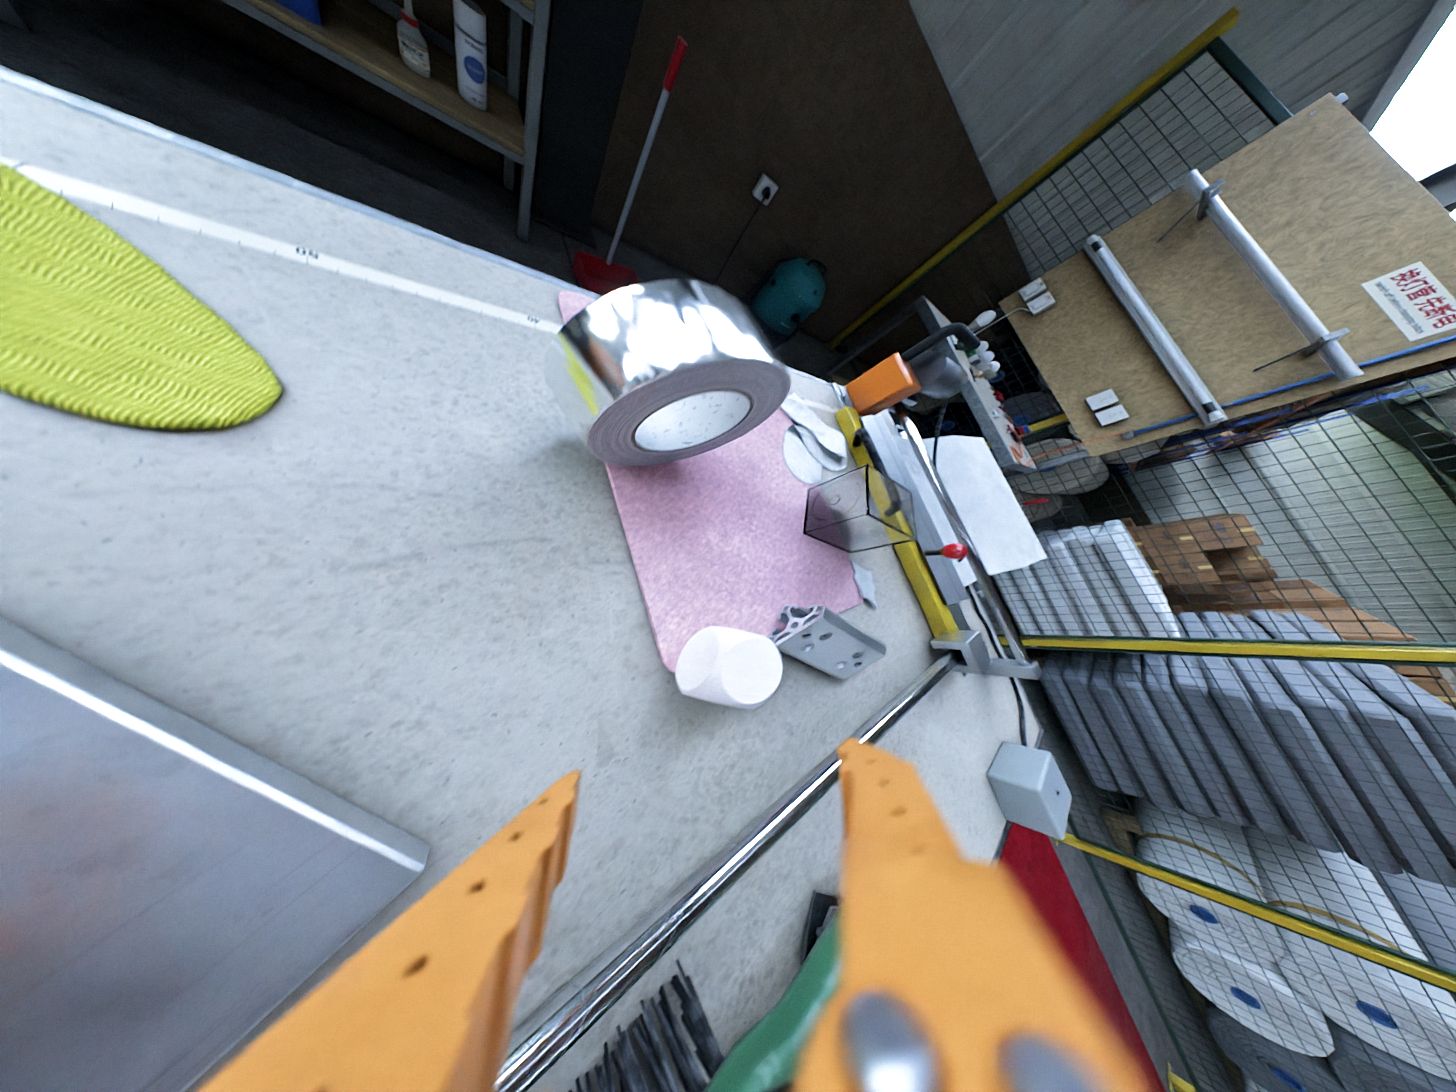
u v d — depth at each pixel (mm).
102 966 81
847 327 2543
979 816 339
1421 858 1467
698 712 207
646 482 241
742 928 179
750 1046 124
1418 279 1006
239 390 138
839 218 1704
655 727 190
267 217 168
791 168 1446
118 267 131
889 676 335
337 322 170
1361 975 1697
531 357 227
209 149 165
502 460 193
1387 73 1645
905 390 441
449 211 1109
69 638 102
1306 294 1138
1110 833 2510
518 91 1059
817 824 228
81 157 138
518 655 165
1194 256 1292
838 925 161
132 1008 81
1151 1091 1653
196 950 88
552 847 51
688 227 1600
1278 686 1825
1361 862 1579
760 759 221
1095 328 1512
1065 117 1554
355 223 192
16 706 86
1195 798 1942
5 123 130
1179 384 1344
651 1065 134
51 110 138
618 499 223
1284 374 1189
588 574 198
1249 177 1184
